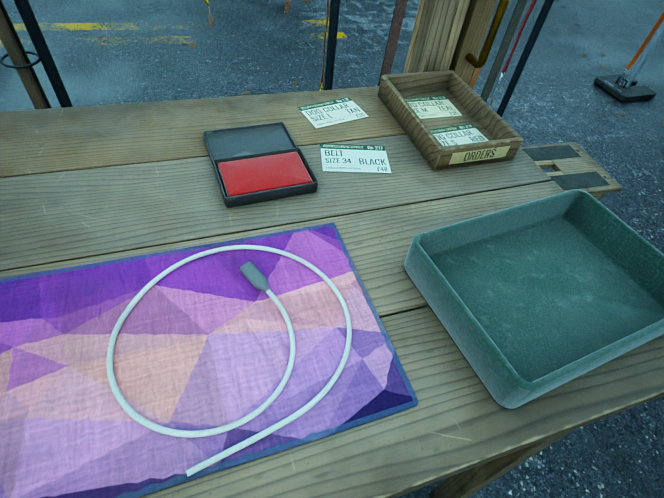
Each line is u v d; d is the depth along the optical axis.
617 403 0.360
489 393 0.354
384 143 0.585
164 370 0.336
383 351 0.367
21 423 0.301
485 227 0.448
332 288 0.403
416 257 0.401
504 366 0.323
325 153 0.553
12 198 0.444
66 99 1.015
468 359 0.365
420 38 0.696
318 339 0.369
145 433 0.304
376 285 0.417
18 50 0.904
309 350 0.361
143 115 0.569
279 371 0.345
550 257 0.462
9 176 0.468
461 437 0.327
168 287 0.389
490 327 0.392
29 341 0.341
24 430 0.298
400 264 0.439
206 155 0.528
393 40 1.183
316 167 0.533
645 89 2.553
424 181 0.537
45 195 0.452
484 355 0.342
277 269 0.415
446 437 0.326
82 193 0.459
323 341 0.368
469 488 0.801
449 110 0.650
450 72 0.679
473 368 0.363
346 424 0.323
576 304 0.421
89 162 0.494
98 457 0.291
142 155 0.513
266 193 0.472
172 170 0.500
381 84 0.652
